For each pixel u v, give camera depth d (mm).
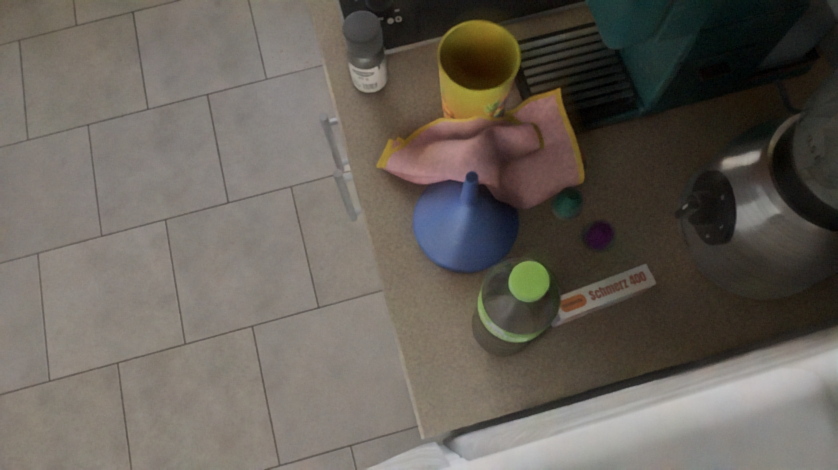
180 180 1706
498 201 655
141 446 1497
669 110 726
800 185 504
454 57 658
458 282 669
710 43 588
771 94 729
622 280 618
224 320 1586
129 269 1632
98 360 1562
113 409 1525
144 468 1481
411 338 652
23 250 1654
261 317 1586
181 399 1528
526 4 768
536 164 684
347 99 739
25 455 1496
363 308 1587
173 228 1664
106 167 1723
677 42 590
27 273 1635
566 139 682
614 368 638
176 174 1711
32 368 1559
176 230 1662
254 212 1673
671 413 97
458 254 653
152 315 1594
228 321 1585
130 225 1669
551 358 643
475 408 629
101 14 1877
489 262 663
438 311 660
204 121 1759
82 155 1735
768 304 655
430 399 633
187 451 1491
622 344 646
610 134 718
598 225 656
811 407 96
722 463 94
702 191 596
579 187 699
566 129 679
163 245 1650
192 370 1549
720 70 627
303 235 1650
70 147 1744
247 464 1480
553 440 99
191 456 1488
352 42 641
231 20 1860
